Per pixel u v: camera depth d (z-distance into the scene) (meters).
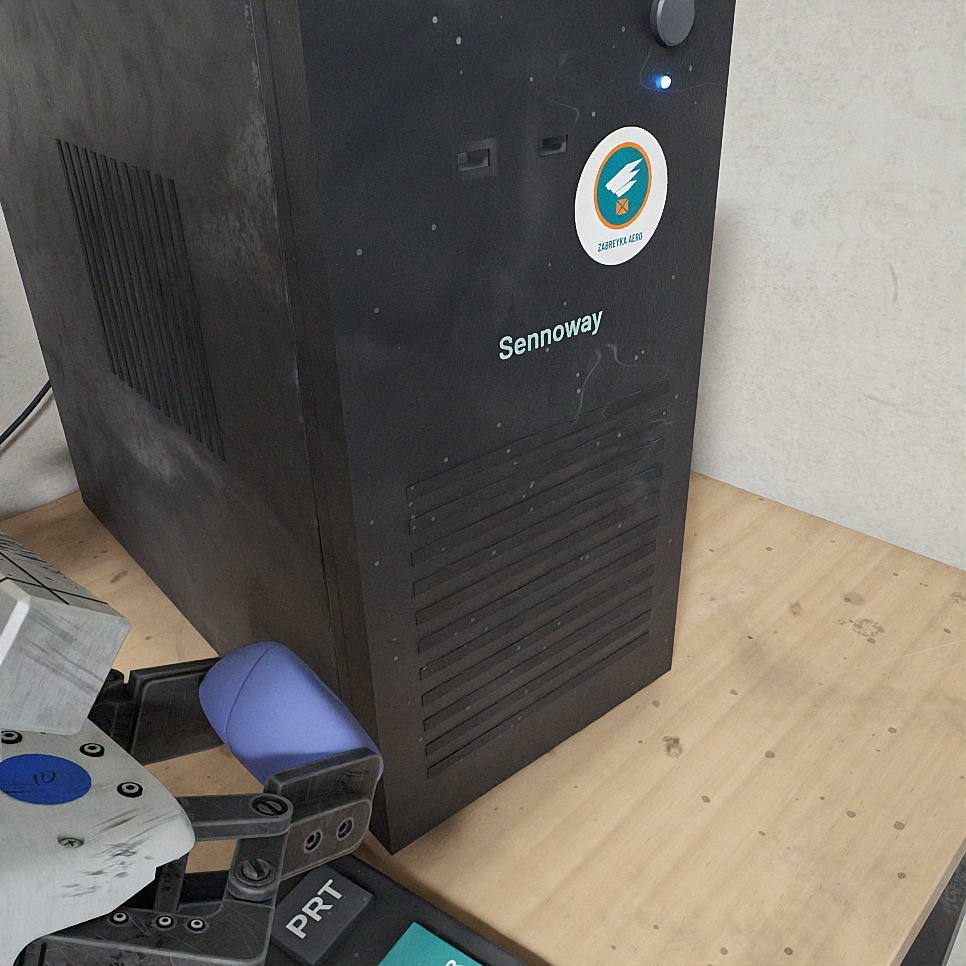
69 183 0.446
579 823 0.426
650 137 0.341
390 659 0.356
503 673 0.407
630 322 0.374
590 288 0.351
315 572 0.365
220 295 0.347
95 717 0.281
